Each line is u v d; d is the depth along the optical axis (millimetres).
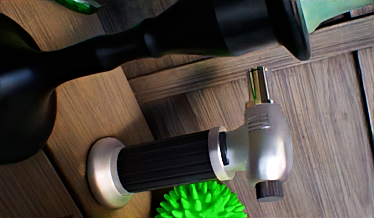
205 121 418
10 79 213
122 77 383
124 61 205
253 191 453
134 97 397
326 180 429
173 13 184
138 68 409
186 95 415
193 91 404
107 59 203
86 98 321
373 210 437
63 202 271
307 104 389
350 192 431
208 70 382
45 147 270
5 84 212
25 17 274
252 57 366
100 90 342
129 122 378
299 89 383
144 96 411
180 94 416
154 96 409
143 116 407
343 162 414
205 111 413
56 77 215
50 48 292
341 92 378
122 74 384
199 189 370
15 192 235
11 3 264
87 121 316
